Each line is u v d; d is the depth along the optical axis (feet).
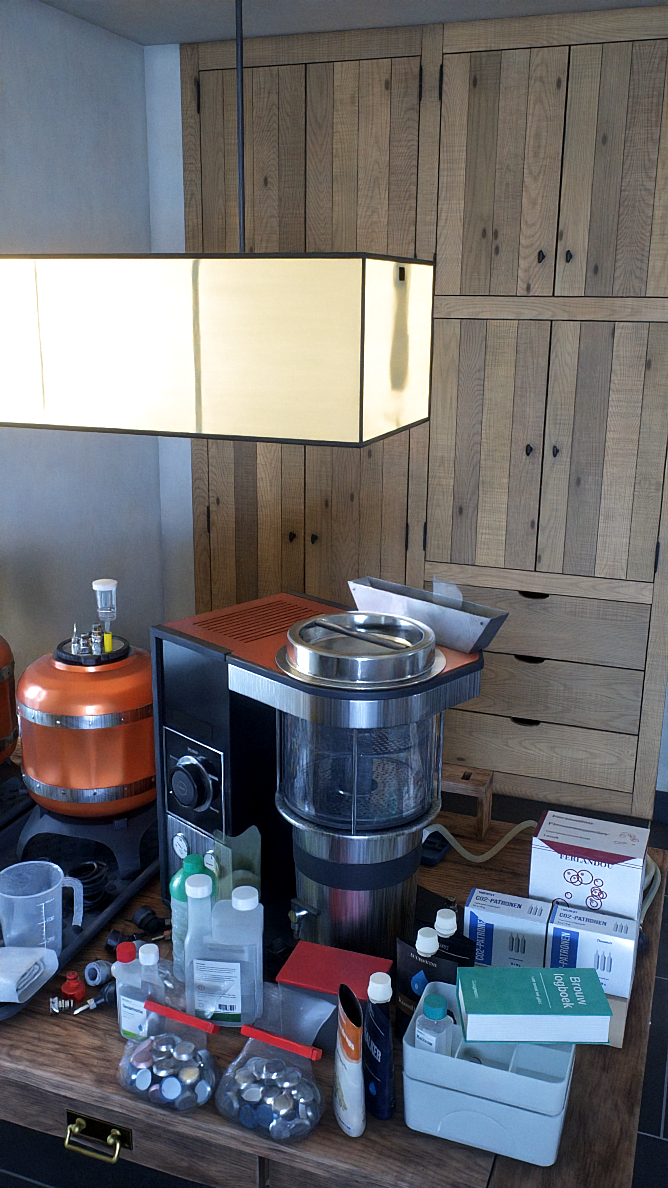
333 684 4.734
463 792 6.753
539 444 11.681
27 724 6.219
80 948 5.545
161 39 11.748
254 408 4.665
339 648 5.180
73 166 11.055
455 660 5.096
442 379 11.872
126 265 4.702
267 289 4.501
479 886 6.284
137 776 6.262
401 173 11.443
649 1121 7.832
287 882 5.858
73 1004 5.209
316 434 4.595
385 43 11.152
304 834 5.141
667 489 11.328
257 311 4.542
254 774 5.488
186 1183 7.247
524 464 11.798
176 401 4.791
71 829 6.330
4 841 6.633
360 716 4.732
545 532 11.915
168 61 12.025
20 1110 4.884
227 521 13.303
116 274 4.731
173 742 5.670
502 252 11.288
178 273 4.625
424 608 5.335
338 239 11.873
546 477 11.749
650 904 6.116
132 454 12.788
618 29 10.357
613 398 11.279
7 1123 7.755
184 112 12.115
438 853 6.633
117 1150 4.631
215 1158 4.526
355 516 12.675
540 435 11.652
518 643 12.371
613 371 11.207
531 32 10.635
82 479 11.829
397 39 11.100
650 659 11.872
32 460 10.924
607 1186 4.172
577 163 10.802
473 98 10.989
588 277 11.050
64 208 10.985
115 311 4.781
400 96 11.238
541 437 11.654
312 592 13.143
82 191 11.253
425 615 5.339
